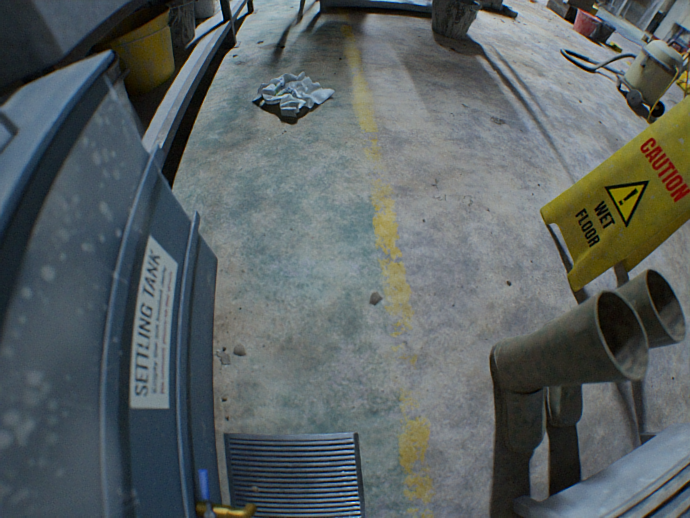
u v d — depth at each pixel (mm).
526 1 2511
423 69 1209
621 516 265
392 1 1599
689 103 355
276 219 803
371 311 705
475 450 556
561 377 401
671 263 818
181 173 870
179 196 829
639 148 504
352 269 750
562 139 1074
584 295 740
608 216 621
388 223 813
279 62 1188
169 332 443
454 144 974
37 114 183
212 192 838
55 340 189
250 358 639
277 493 498
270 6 1617
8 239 144
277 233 785
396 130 984
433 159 931
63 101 189
